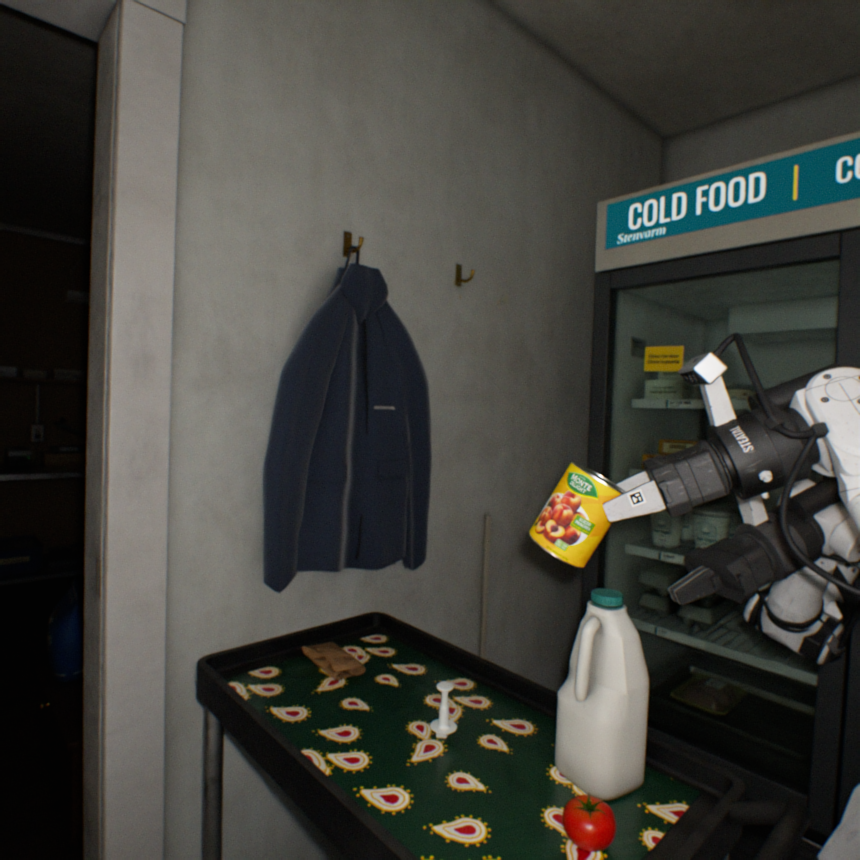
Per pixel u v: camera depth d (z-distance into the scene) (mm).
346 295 1233
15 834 1648
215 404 1131
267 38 1170
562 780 734
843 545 743
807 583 827
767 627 919
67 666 1895
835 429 527
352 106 1321
